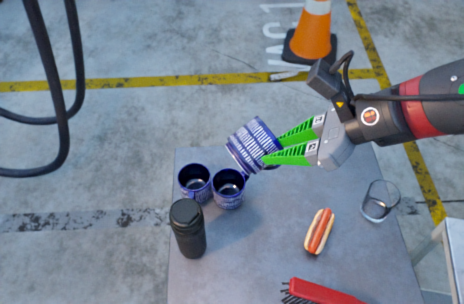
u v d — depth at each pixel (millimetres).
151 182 1990
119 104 2330
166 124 2229
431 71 487
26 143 2154
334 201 1035
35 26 1185
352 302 812
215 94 2374
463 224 1020
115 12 2915
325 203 1031
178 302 880
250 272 920
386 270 920
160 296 1641
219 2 2983
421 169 2022
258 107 2304
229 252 951
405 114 496
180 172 1006
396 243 961
